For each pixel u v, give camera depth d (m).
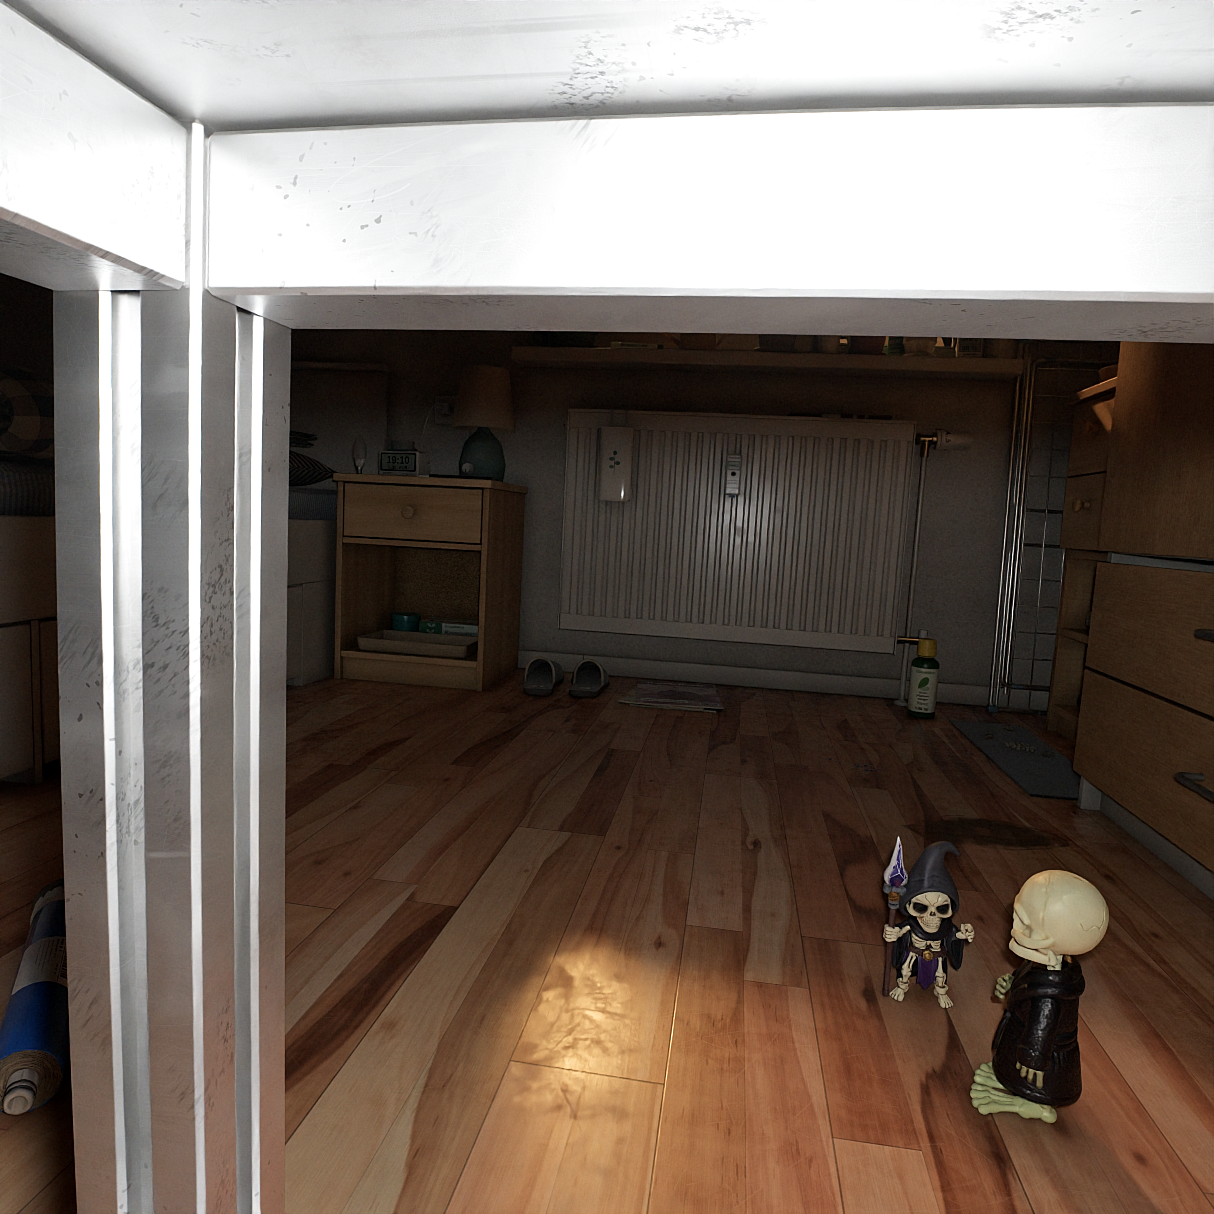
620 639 2.391
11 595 1.183
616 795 1.357
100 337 0.190
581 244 0.170
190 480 0.190
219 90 0.169
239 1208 0.237
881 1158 0.592
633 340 2.416
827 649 2.303
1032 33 0.135
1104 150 0.150
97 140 0.156
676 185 0.165
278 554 0.224
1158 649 1.159
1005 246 0.155
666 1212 0.536
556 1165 0.571
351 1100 0.623
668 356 2.177
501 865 1.062
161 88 0.169
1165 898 1.061
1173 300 0.152
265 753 0.225
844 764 1.608
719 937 0.905
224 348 0.196
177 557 0.192
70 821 0.205
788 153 0.161
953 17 0.132
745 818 1.281
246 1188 0.235
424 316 0.199
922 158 0.156
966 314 0.170
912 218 0.158
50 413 1.262
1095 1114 0.648
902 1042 0.732
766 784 1.457
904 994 0.810
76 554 0.197
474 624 2.306
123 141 0.163
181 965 0.203
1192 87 0.147
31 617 1.221
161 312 0.187
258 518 0.215
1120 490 1.305
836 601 2.154
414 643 2.114
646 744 1.677
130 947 0.212
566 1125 0.610
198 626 0.194
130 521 0.201
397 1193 0.539
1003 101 0.157
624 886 1.020
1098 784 1.314
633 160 0.166
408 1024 0.721
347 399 2.402
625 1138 0.600
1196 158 0.148
